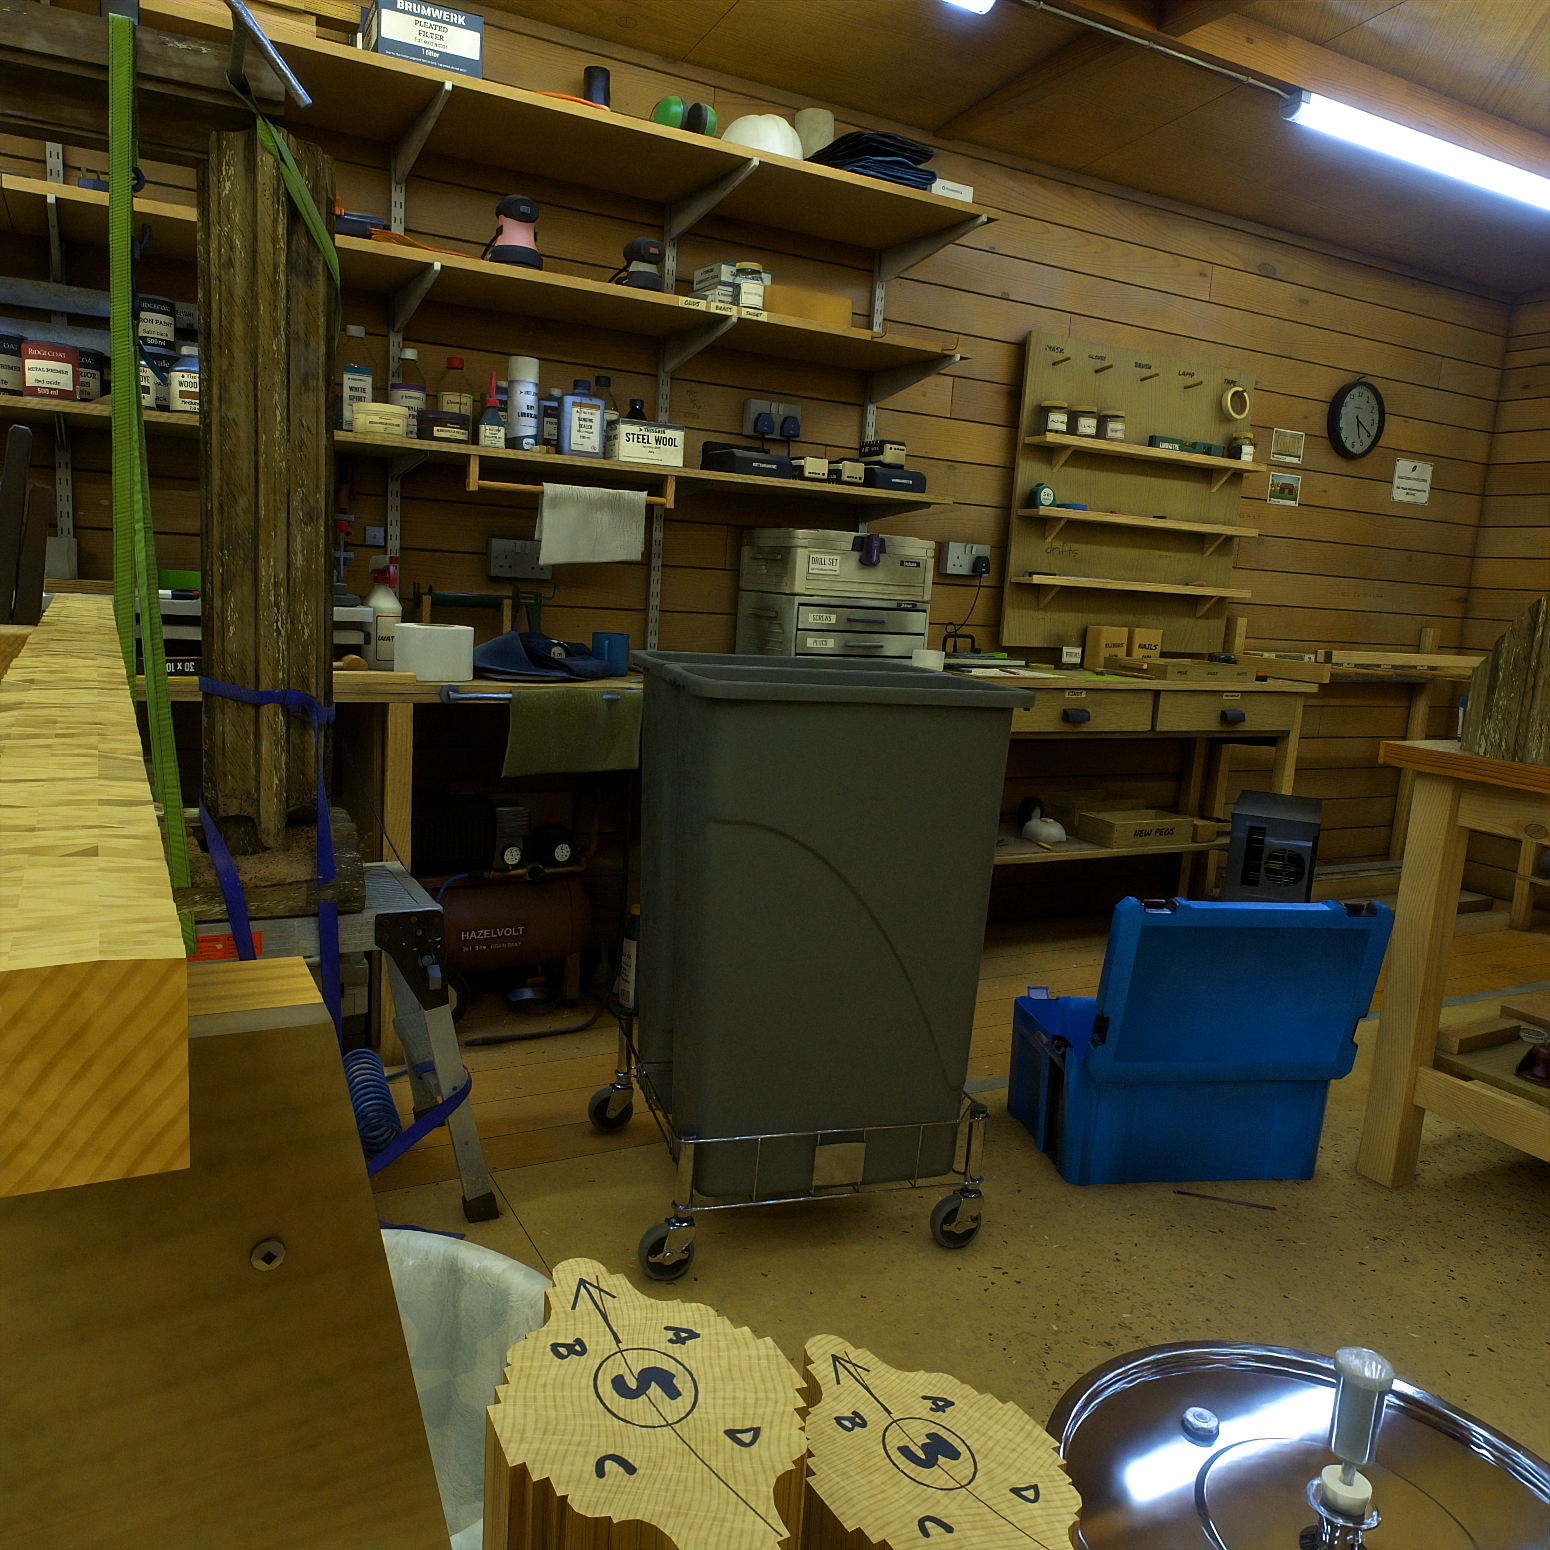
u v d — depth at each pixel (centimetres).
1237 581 407.6
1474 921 422.5
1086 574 367.9
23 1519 23.1
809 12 268.1
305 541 171.6
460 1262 98.2
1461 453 451.2
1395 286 419.3
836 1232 194.8
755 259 307.4
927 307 333.3
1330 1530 88.8
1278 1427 101.1
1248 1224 205.6
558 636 300.0
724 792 168.0
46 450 243.5
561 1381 50.3
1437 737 473.7
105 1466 23.6
